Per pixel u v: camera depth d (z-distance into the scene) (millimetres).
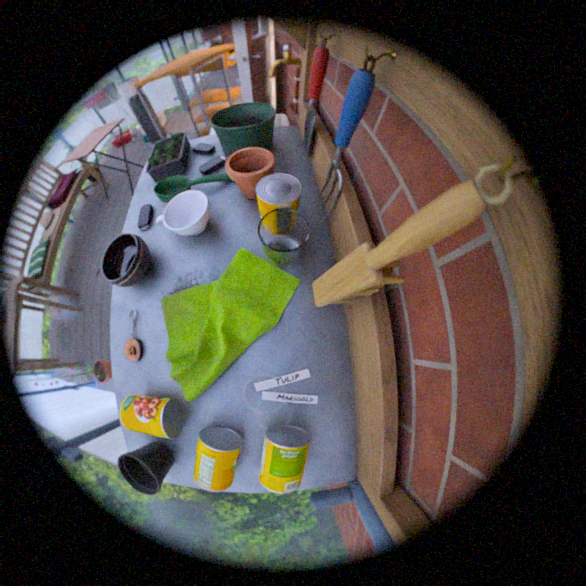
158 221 328
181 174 423
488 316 98
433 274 165
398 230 115
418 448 165
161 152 387
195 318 331
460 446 101
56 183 986
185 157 414
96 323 1170
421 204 163
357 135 248
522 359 63
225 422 293
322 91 312
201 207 365
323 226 379
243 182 319
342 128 176
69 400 588
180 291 344
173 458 267
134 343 313
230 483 218
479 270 105
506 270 79
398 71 83
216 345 315
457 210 69
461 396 119
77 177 1078
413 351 207
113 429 475
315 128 319
